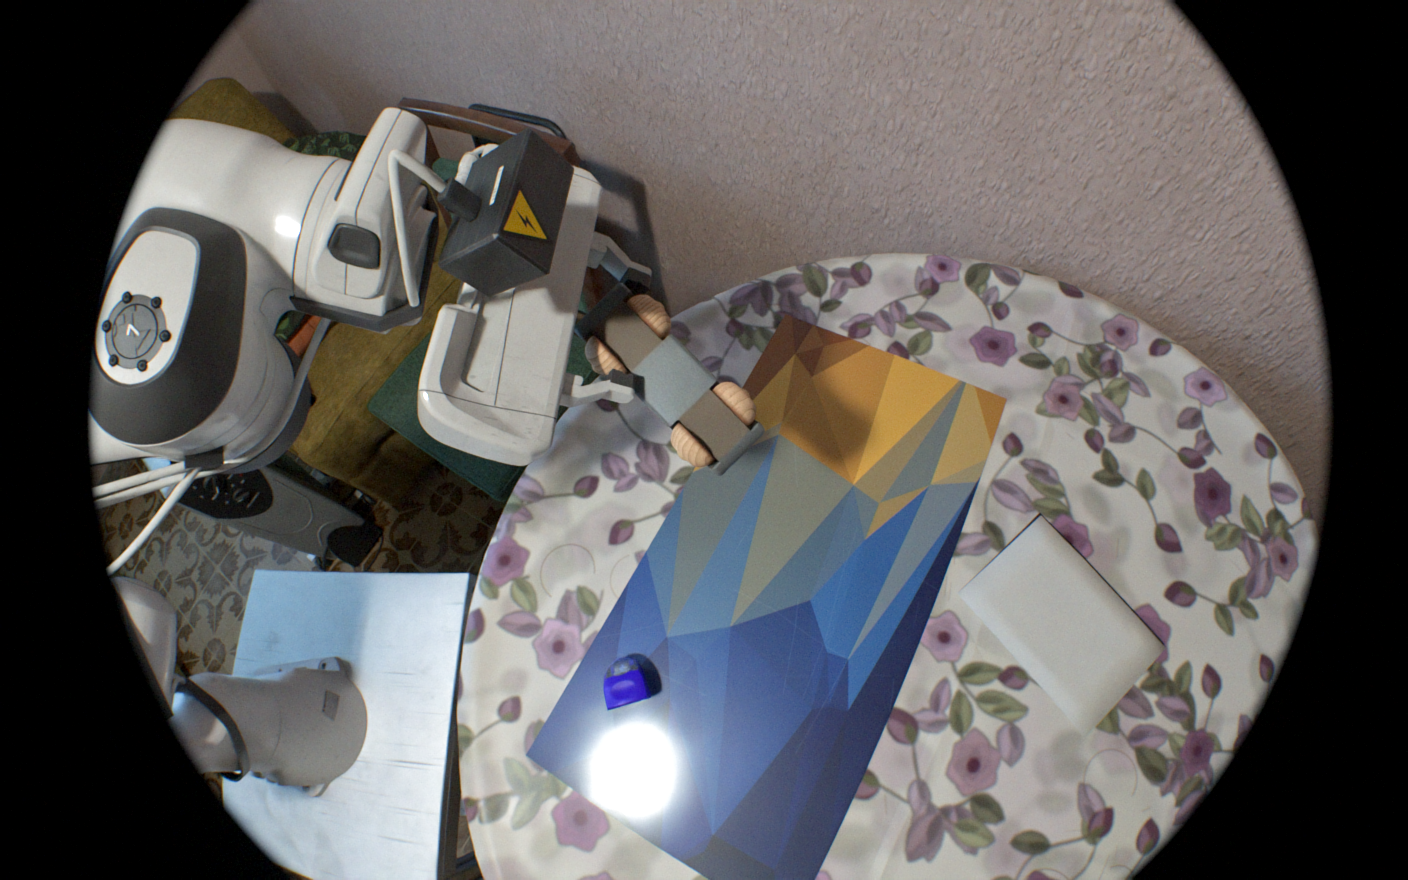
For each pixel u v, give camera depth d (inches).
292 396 11.70
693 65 33.25
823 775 21.46
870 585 24.78
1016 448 27.11
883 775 21.30
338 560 59.28
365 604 28.82
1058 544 24.28
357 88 53.91
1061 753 20.77
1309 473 31.84
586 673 24.23
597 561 26.66
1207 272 26.57
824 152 34.12
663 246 51.89
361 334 49.99
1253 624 21.67
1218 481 25.03
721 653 24.10
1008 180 29.18
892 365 29.87
